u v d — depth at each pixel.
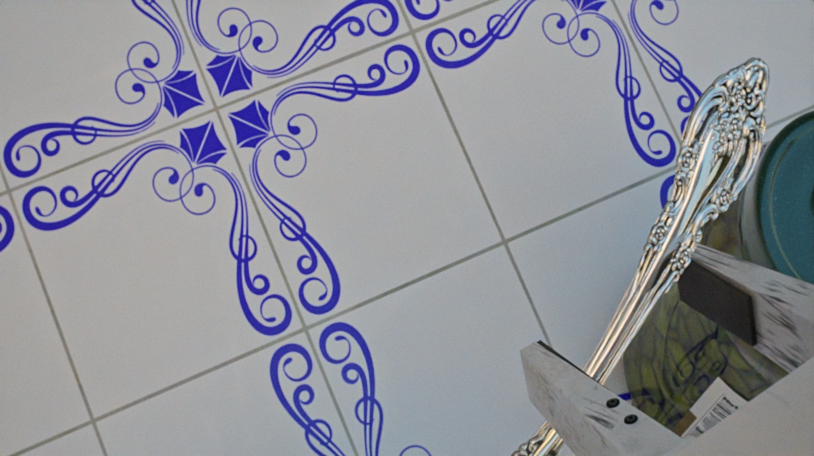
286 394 0.712
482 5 0.782
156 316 0.713
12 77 0.735
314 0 0.769
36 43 0.742
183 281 0.720
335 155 0.748
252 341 0.717
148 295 0.715
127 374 0.704
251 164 0.741
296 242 0.733
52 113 0.733
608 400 0.502
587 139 0.770
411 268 0.738
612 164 0.768
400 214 0.744
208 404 0.705
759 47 0.799
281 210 0.736
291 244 0.732
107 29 0.749
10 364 0.697
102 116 0.736
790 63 0.799
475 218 0.750
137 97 0.742
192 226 0.728
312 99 0.754
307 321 0.723
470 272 0.741
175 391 0.705
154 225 0.725
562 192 0.760
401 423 0.716
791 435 0.444
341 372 0.719
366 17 0.771
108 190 0.727
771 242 0.615
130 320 0.711
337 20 0.768
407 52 0.769
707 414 0.681
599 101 0.777
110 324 0.709
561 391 0.511
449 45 0.773
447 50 0.772
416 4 0.777
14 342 0.700
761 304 0.525
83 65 0.742
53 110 0.734
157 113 0.741
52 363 0.700
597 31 0.788
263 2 0.765
